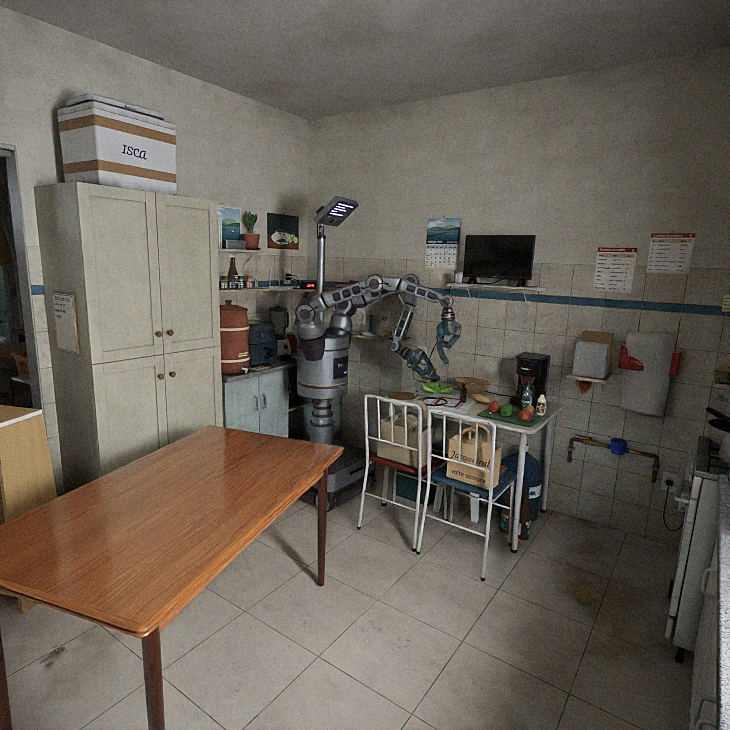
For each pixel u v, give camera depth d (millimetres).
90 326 2448
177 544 1580
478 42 2560
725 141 2576
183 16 2382
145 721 1772
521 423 2775
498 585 2585
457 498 3527
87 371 2518
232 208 3585
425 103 3483
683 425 2875
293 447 2421
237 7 2279
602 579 2662
